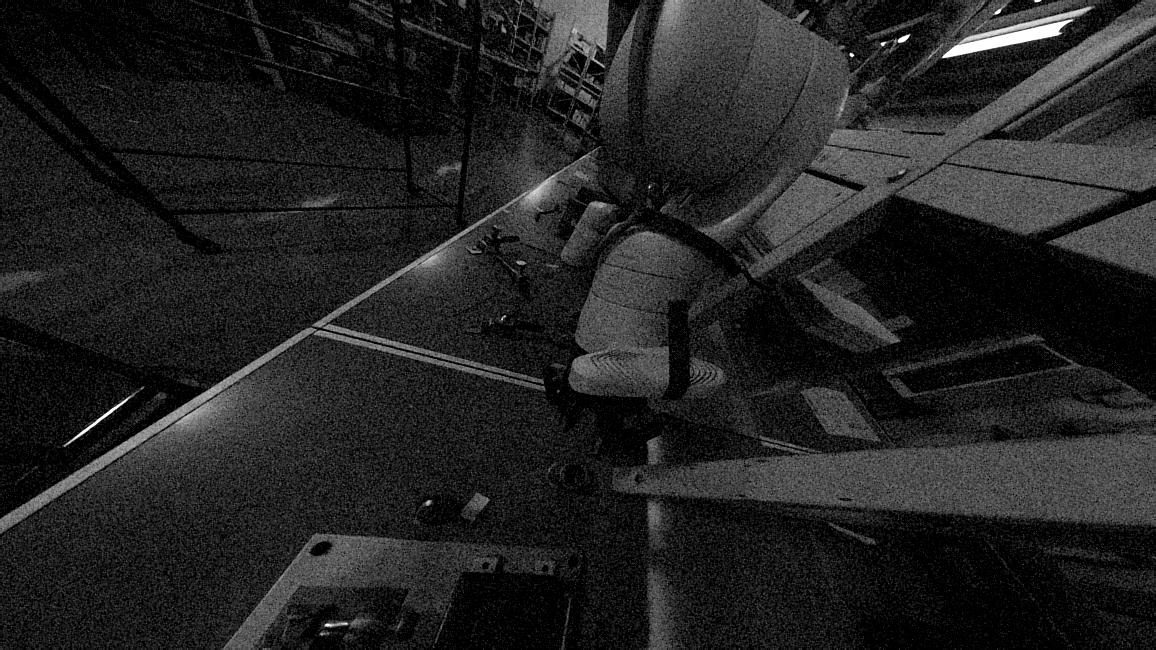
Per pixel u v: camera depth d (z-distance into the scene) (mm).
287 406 278
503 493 308
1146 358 198
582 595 277
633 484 330
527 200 904
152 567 188
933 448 139
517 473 328
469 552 255
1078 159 147
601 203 601
